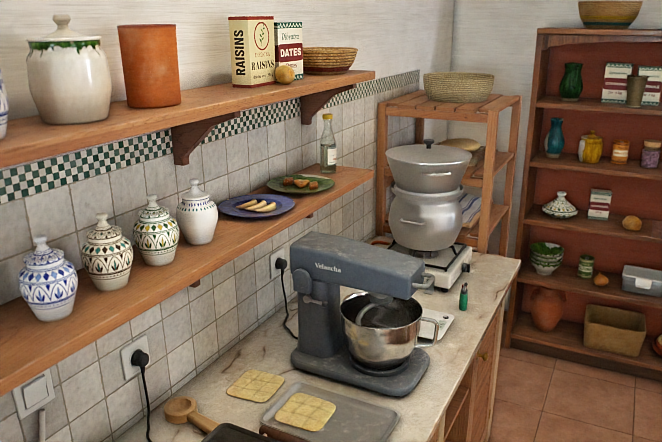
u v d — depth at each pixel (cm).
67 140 85.4
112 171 121.5
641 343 300.6
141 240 115.3
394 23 245.7
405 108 236.1
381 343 145.2
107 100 97.1
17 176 102.2
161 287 109.5
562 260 331.9
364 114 231.4
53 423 117.1
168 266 118.7
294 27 151.2
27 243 106.0
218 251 126.2
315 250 150.5
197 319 155.0
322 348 159.5
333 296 159.1
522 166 327.3
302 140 190.7
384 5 233.7
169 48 108.3
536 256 313.7
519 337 325.8
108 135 92.1
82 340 93.5
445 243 206.4
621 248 314.8
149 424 137.8
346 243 154.4
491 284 210.1
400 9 249.3
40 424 112.1
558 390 293.4
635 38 255.7
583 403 283.1
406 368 154.6
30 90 92.9
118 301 104.1
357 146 230.0
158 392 145.0
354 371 153.7
